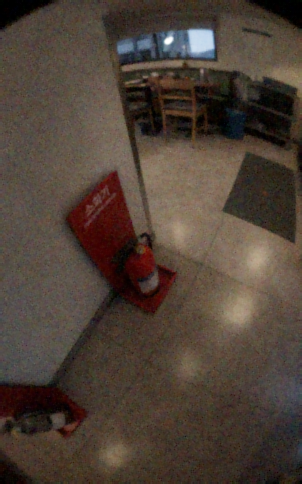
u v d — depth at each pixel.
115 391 0.761
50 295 0.600
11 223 0.380
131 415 0.682
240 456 0.433
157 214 1.323
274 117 1.787
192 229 1.220
